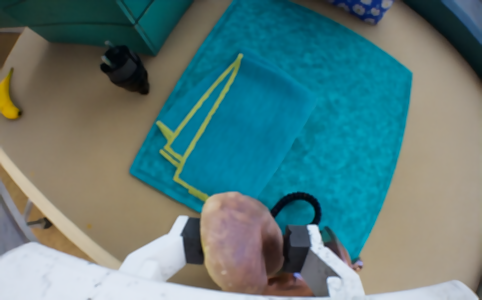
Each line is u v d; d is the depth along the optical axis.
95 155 0.268
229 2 0.234
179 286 0.059
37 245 0.074
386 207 0.192
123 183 0.258
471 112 0.140
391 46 0.183
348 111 0.200
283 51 0.216
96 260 0.268
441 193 0.168
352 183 0.200
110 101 0.265
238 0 0.227
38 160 0.294
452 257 0.155
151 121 0.252
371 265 0.194
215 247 0.083
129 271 0.072
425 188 0.176
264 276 0.089
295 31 0.212
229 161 0.220
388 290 0.185
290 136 0.203
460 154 0.155
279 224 0.217
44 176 0.289
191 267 0.239
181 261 0.096
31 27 0.237
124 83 0.197
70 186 0.276
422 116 0.176
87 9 0.164
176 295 0.055
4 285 0.052
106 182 0.263
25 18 0.201
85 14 0.176
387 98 0.187
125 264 0.076
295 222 0.213
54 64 0.296
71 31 0.233
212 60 0.233
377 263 0.192
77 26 0.213
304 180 0.212
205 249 0.084
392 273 0.186
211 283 0.234
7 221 0.301
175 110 0.235
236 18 0.228
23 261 0.064
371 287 0.192
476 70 0.116
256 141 0.214
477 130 0.137
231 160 0.219
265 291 0.142
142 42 0.219
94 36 0.236
